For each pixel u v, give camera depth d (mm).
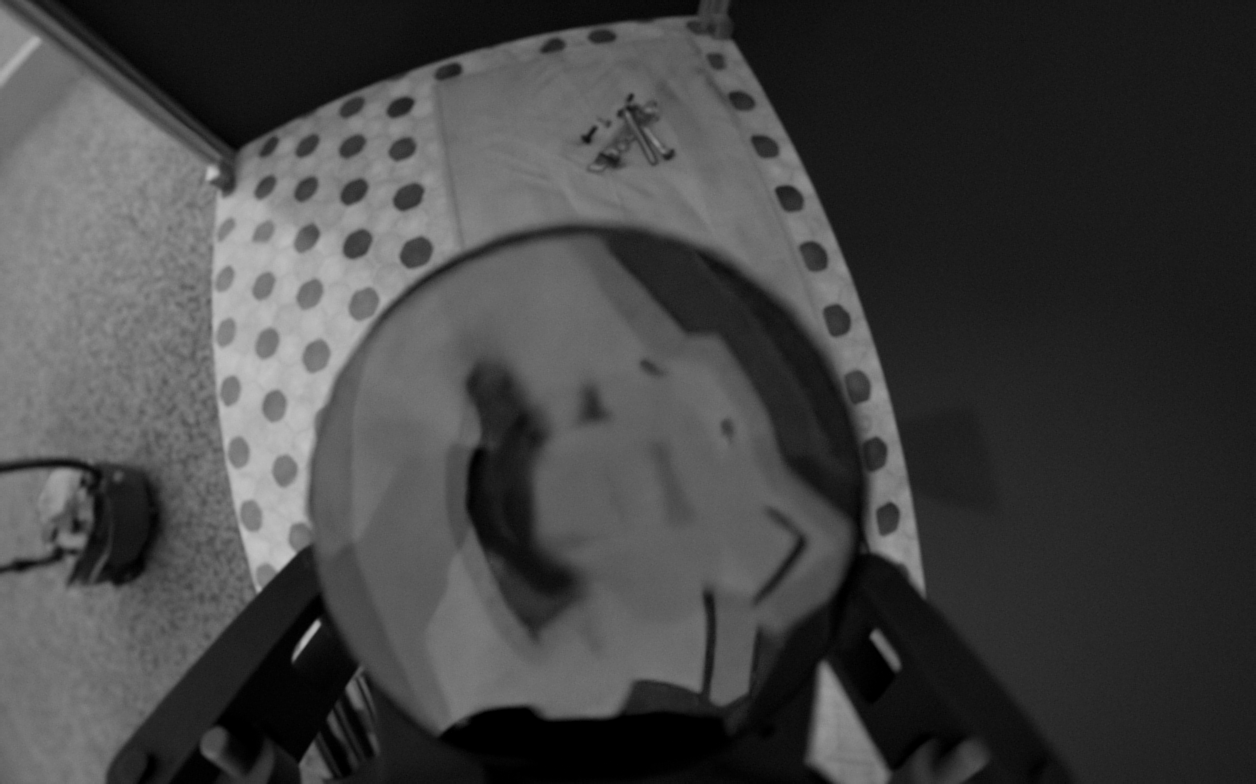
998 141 180
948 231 254
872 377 391
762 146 412
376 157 401
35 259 1182
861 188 335
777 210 404
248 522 361
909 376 350
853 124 309
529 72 414
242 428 370
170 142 1253
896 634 55
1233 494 77
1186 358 100
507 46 419
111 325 1165
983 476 275
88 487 787
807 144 387
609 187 401
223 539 1112
